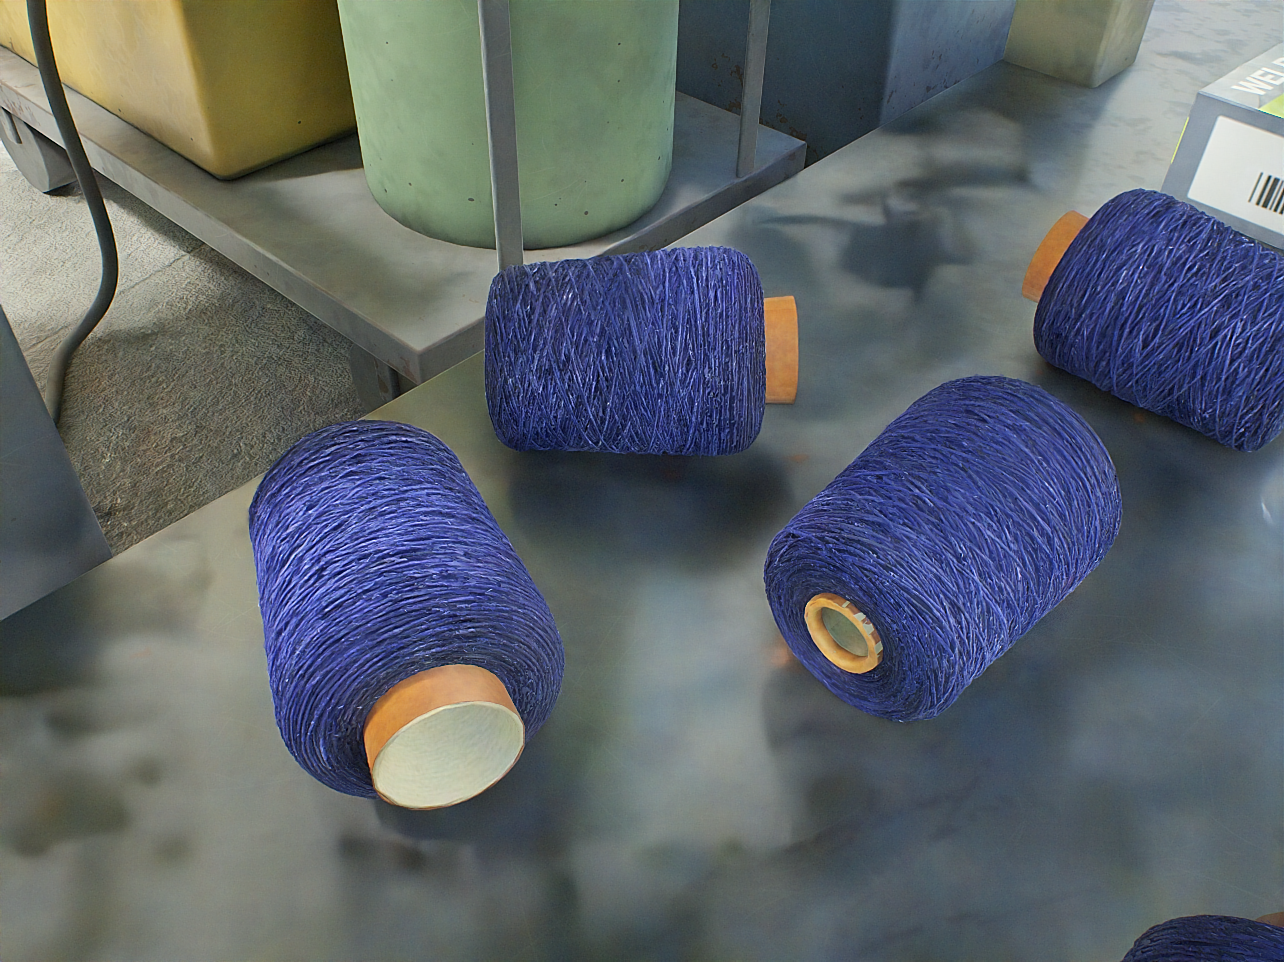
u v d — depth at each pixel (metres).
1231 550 0.461
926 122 0.756
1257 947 0.253
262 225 0.772
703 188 0.825
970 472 0.365
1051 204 0.675
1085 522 0.376
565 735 0.387
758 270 0.613
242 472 0.777
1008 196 0.681
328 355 0.879
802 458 0.498
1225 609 0.437
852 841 0.360
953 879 0.351
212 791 0.368
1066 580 0.383
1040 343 0.524
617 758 0.381
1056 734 0.392
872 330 0.573
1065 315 0.501
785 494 0.480
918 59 0.998
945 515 0.355
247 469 0.779
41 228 1.011
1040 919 0.342
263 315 0.918
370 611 0.313
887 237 0.642
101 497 0.755
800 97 1.040
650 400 0.444
